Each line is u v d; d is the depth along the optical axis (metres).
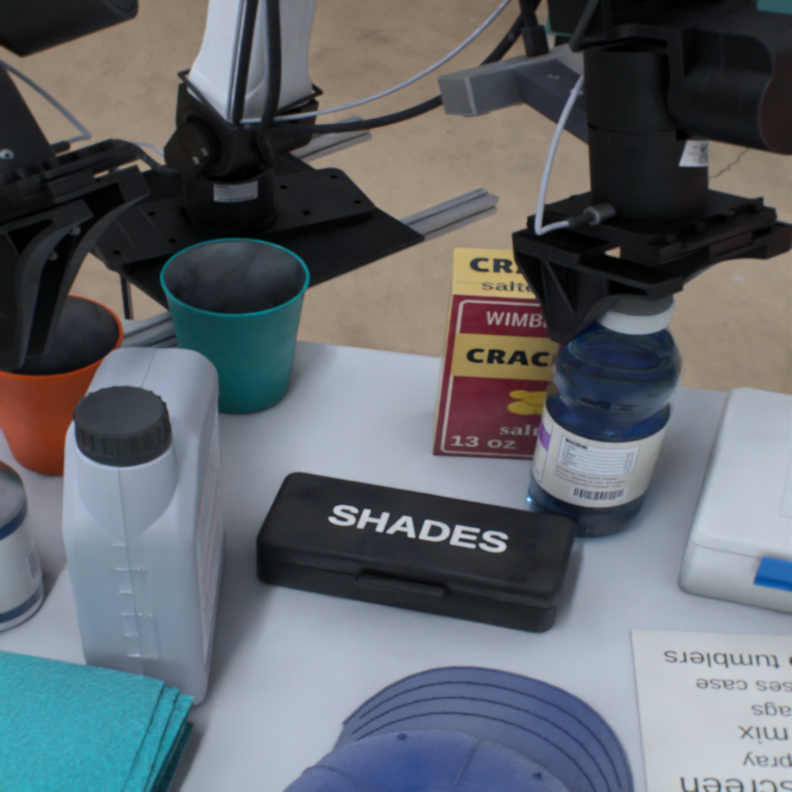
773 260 2.403
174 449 0.751
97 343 1.017
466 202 1.261
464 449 1.057
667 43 0.746
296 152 1.302
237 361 1.033
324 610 0.959
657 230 0.806
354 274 2.333
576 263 0.831
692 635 0.955
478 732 0.856
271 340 1.025
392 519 0.955
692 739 0.898
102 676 0.840
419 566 0.927
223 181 1.143
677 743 0.895
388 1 2.966
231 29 1.021
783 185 2.557
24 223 0.703
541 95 0.850
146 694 0.835
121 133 2.590
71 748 0.801
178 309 1.009
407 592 0.930
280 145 1.111
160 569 0.789
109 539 0.770
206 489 0.838
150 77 2.726
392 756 0.772
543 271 0.883
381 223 1.220
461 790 0.758
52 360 1.037
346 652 0.936
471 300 0.946
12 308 0.756
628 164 0.804
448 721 0.863
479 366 0.992
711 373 2.199
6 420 0.993
